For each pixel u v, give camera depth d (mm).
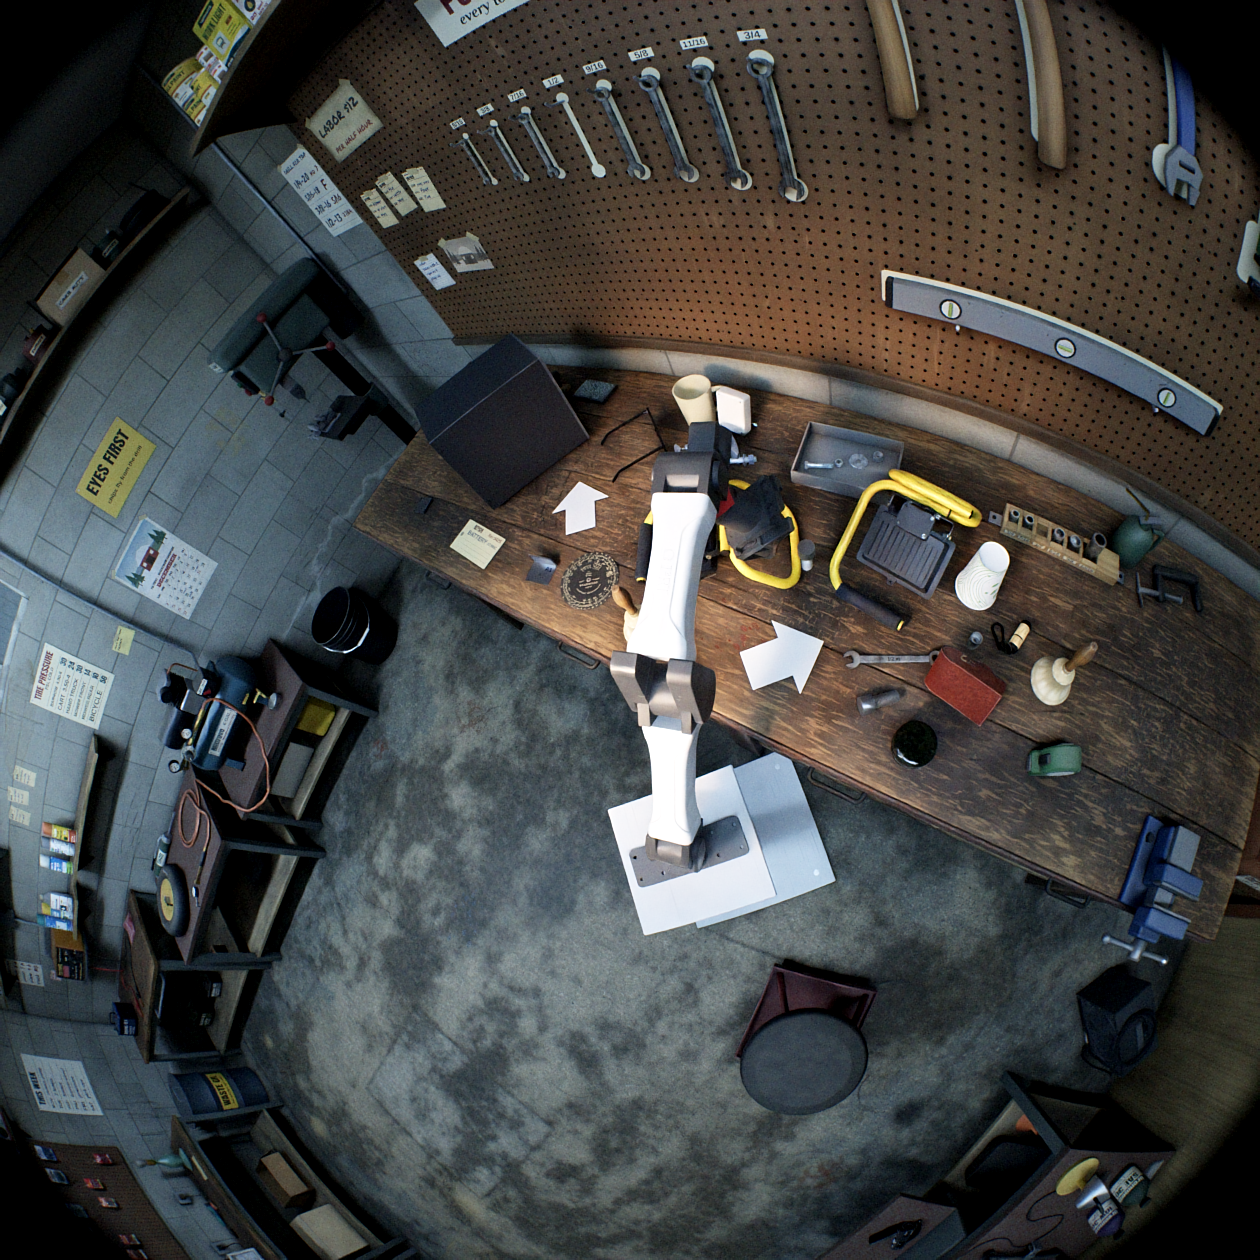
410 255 1057
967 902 1144
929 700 671
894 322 648
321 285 1238
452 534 1192
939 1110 844
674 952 1428
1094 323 380
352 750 2262
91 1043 962
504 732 1978
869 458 854
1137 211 183
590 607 956
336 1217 964
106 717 1396
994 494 735
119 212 649
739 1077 1165
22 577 910
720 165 533
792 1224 776
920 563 670
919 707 674
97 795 1374
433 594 2431
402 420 1804
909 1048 1009
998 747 600
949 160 331
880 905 1257
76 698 1239
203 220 989
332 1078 1576
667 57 365
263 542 1908
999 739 604
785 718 750
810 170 470
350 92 500
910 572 682
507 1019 1500
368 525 1366
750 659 804
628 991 1419
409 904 1830
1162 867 342
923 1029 1021
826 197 502
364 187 816
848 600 762
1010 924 1049
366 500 2303
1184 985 512
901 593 749
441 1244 984
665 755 590
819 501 866
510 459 1065
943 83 227
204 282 1156
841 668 745
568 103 497
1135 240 221
